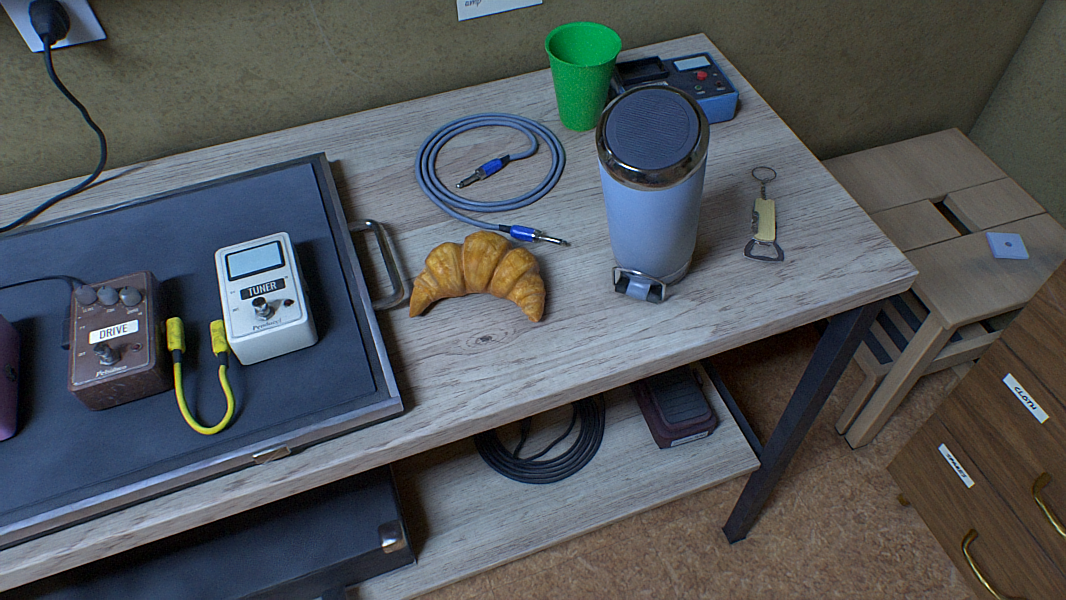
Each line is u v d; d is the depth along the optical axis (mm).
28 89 747
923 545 1332
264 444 586
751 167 824
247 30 780
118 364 585
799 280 722
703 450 1130
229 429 591
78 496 561
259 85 832
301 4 779
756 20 1018
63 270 699
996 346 972
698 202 572
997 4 1170
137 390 596
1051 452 936
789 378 1555
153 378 592
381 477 999
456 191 807
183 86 801
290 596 955
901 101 1273
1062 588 982
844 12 1066
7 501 556
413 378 658
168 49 766
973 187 1253
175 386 595
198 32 763
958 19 1165
